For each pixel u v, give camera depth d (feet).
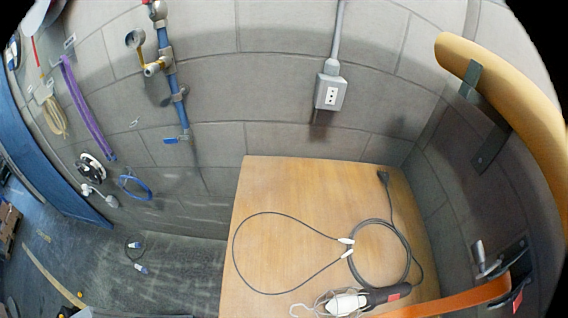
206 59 1.114
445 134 1.118
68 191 2.467
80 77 0.903
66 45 0.491
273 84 1.314
